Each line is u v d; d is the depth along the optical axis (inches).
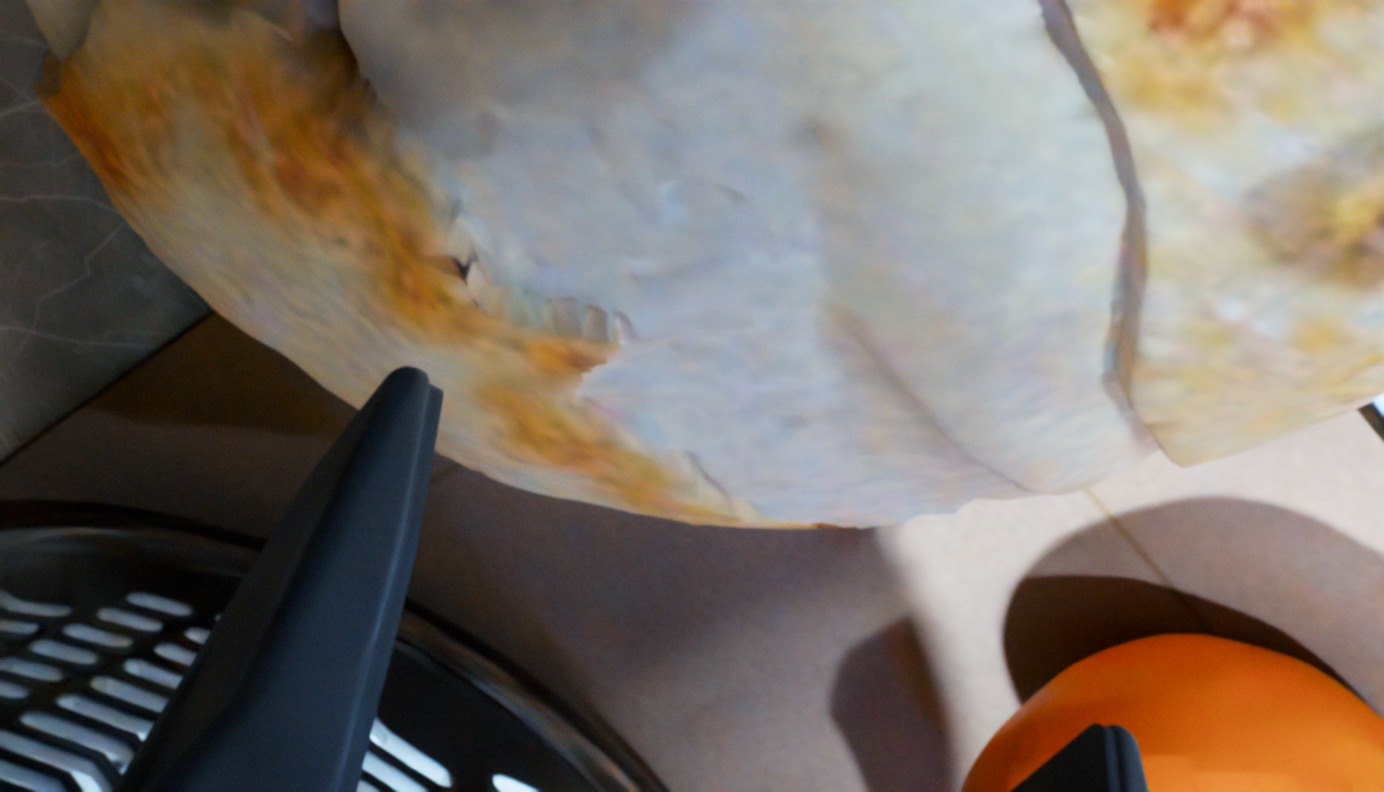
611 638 16.54
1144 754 13.44
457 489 16.18
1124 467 10.74
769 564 15.56
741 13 8.53
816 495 10.74
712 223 9.17
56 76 10.88
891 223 8.98
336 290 10.09
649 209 9.20
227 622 5.83
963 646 15.39
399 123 9.26
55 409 17.40
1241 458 13.69
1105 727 6.54
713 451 10.36
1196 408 9.78
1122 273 9.16
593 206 9.27
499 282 9.70
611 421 10.28
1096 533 14.41
